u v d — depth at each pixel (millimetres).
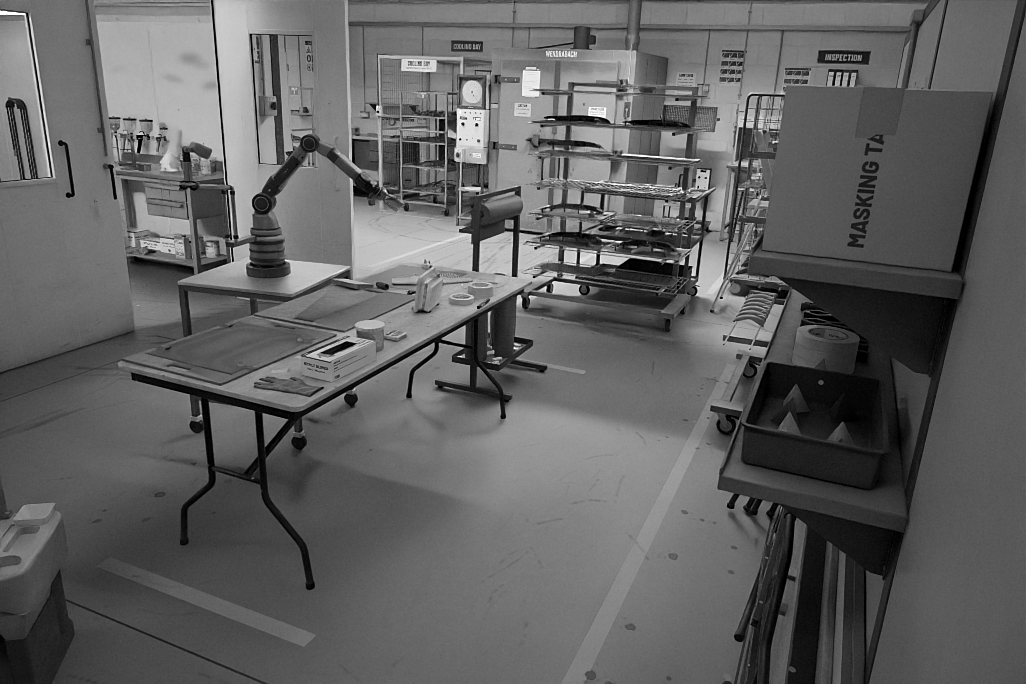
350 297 3344
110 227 4758
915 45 2965
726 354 5109
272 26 5149
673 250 5658
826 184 1013
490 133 8907
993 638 564
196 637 2343
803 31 8715
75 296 4614
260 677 2198
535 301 6181
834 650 1317
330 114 5239
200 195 6002
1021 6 880
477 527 2989
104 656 2252
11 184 4147
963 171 947
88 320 4722
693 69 9309
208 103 6191
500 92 8718
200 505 3060
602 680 2241
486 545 2875
